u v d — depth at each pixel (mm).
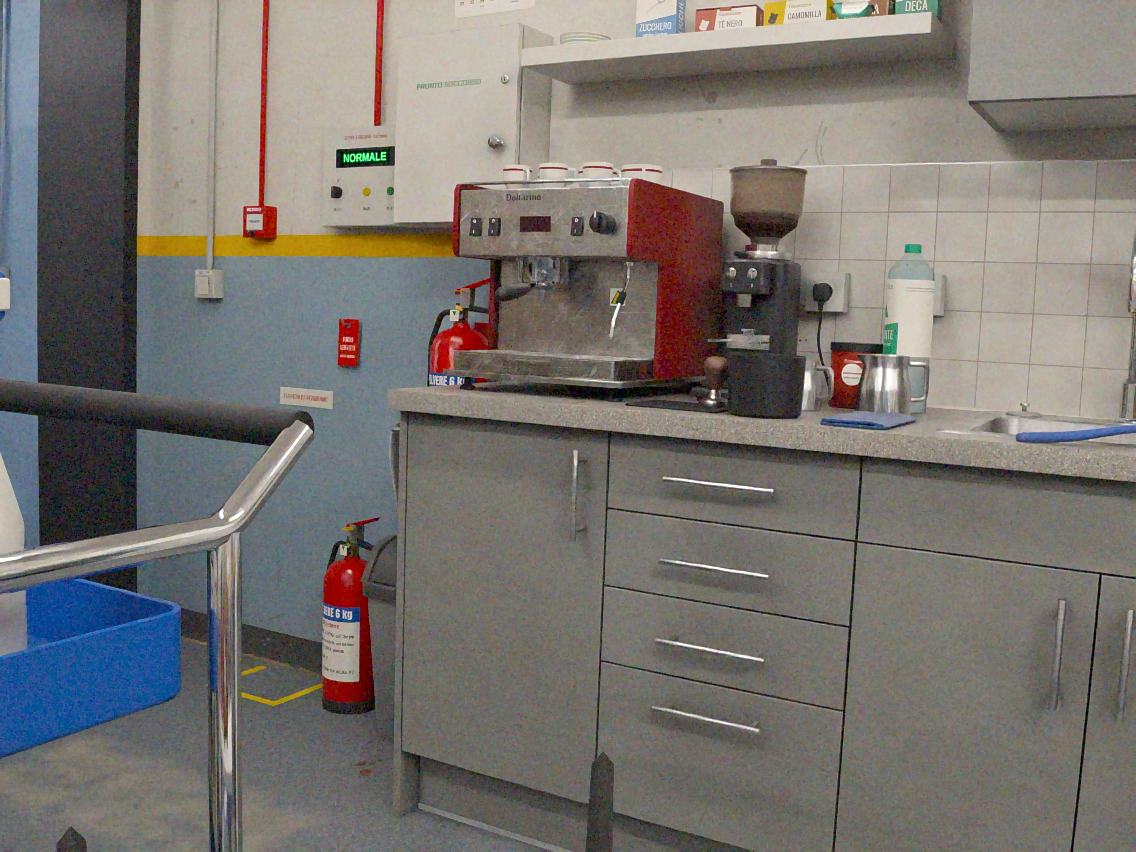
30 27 3680
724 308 2267
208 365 3339
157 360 3453
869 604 1789
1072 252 2121
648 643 1995
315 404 3128
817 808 1855
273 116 3143
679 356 2283
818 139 2366
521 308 2368
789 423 1805
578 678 2074
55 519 3606
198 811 2304
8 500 642
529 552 2110
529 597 2117
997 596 1687
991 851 1714
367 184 2892
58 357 3542
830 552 1816
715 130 2482
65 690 631
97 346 3439
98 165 3385
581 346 2301
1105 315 2099
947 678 1733
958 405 2249
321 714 2893
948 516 1717
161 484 3482
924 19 2026
